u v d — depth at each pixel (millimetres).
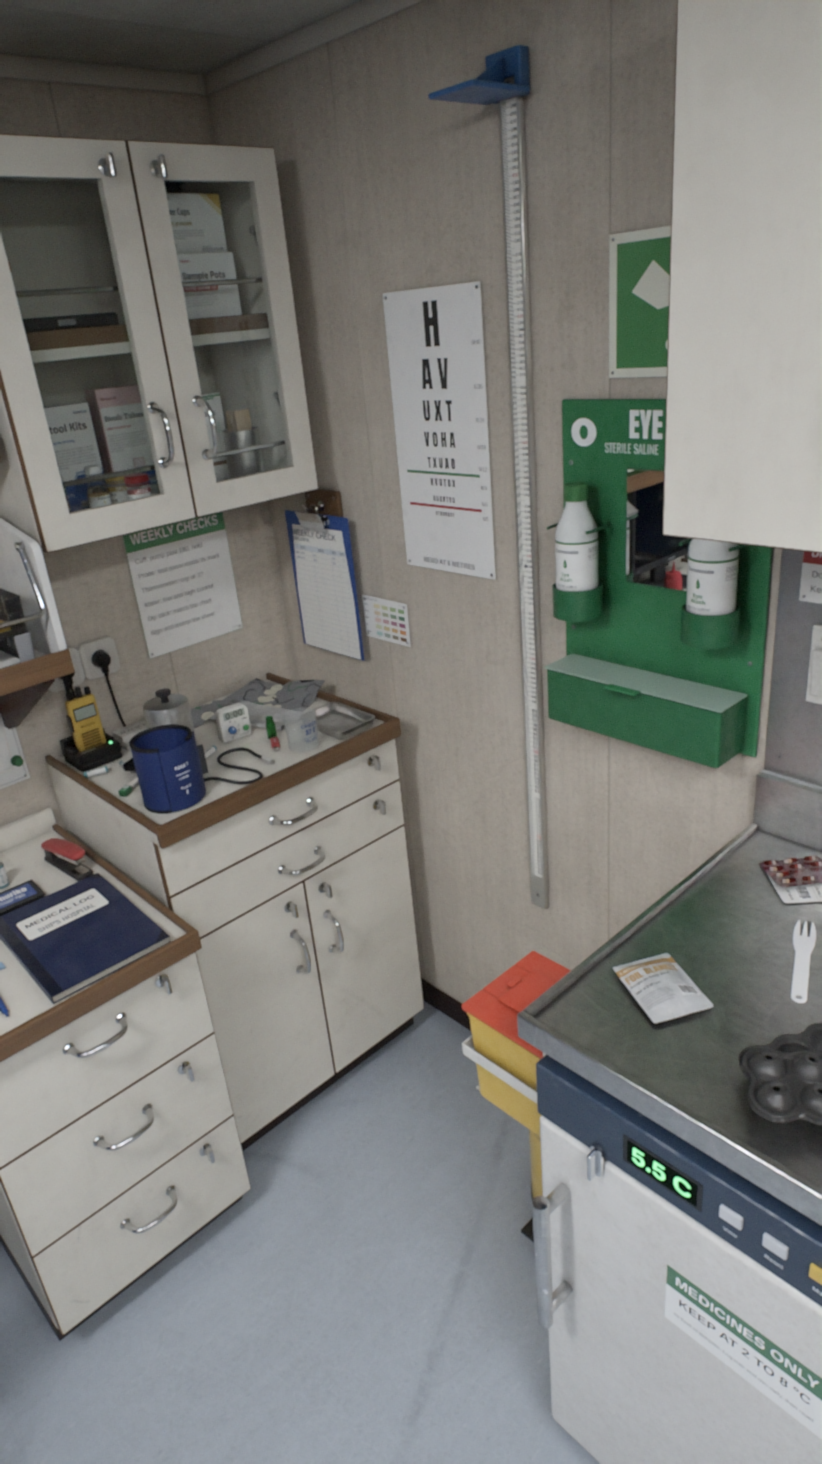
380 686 2155
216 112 1873
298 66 1670
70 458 1801
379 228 1664
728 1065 1050
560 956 2018
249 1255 1864
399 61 1507
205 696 2237
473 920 2212
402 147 1564
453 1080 2239
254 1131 2039
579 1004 1162
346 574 2036
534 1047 1257
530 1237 1799
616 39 1242
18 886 1793
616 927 1855
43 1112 1515
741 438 979
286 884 1919
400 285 1676
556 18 1292
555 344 1480
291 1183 2011
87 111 1730
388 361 1765
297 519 2098
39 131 1683
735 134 879
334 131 1662
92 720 1933
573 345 1456
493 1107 2153
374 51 1537
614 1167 1118
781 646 1373
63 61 1676
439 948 2367
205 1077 1744
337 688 2290
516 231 1443
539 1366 1620
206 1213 1838
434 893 2295
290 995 2010
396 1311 1732
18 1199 1524
